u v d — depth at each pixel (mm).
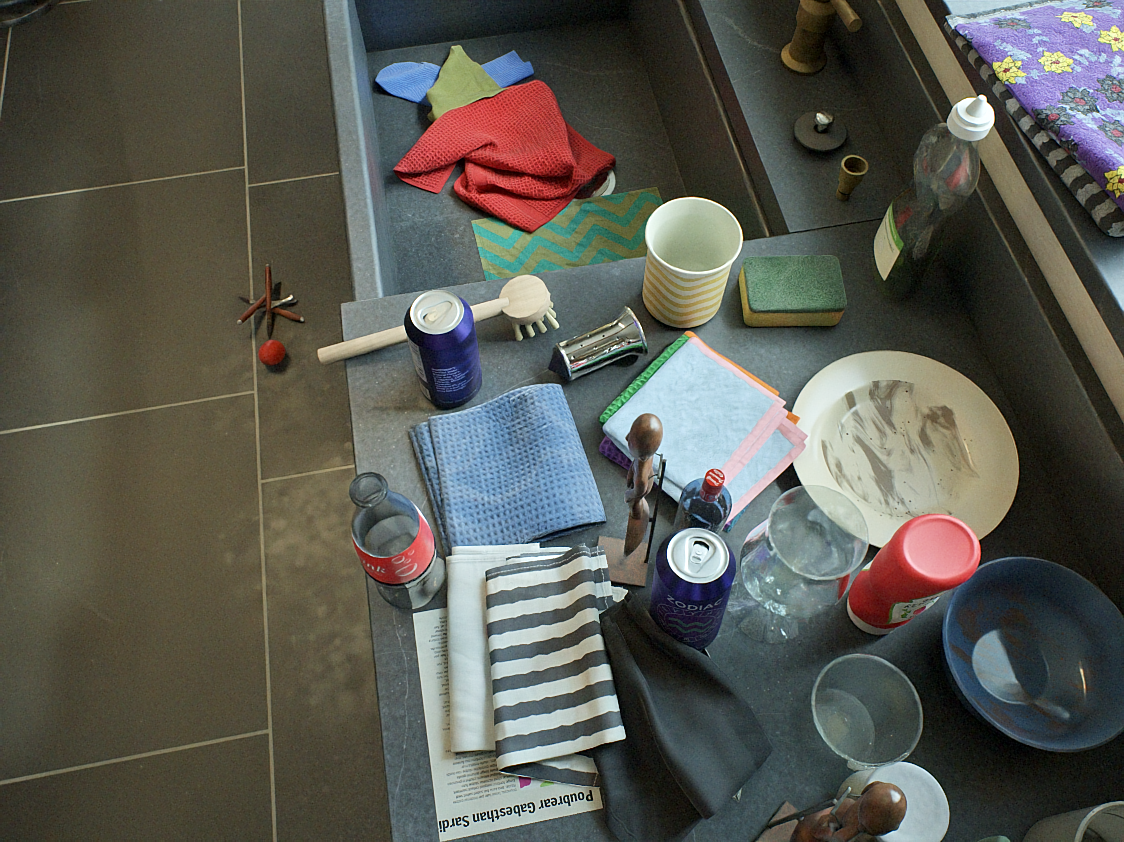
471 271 1250
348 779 1568
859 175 946
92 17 2462
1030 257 827
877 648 763
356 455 847
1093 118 739
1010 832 698
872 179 1001
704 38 1140
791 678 752
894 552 645
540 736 714
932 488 825
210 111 2299
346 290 2043
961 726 734
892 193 991
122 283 2054
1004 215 849
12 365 1954
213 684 1643
